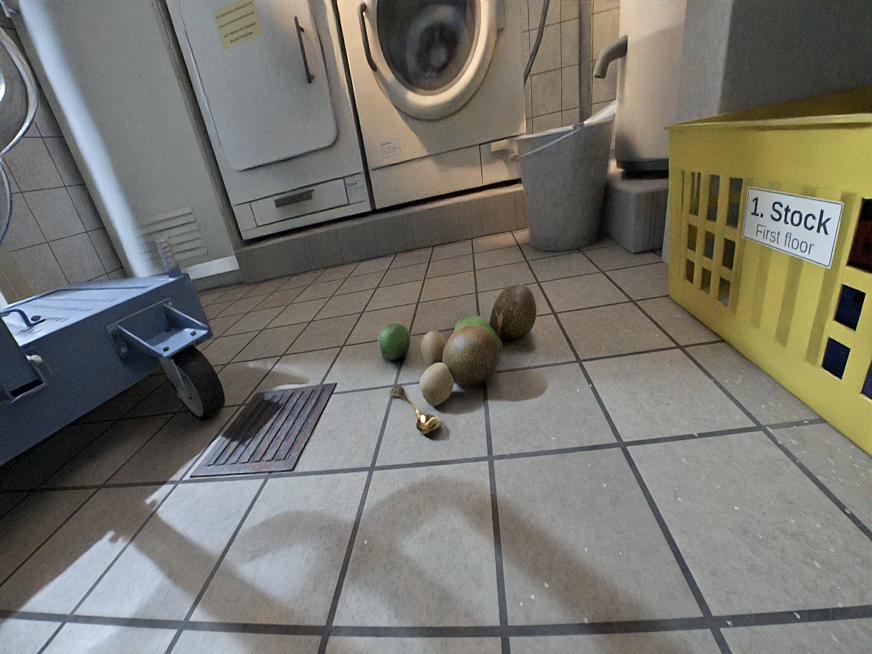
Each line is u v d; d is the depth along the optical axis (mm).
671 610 223
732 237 399
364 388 537
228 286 1388
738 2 451
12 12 1062
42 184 1157
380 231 1203
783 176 317
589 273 731
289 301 1020
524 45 1478
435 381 439
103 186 1267
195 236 1308
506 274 829
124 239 1345
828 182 275
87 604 313
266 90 1093
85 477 485
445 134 1127
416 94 1055
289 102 1101
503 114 1089
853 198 257
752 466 294
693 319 505
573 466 337
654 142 759
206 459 461
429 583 273
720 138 392
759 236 357
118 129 1180
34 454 571
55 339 455
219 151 1213
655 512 281
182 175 1224
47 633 295
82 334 481
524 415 413
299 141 1145
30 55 1109
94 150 1217
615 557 259
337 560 306
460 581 270
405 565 290
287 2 996
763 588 220
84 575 341
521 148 858
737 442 317
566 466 339
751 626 206
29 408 434
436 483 356
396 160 1173
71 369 472
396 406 481
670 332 490
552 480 329
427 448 401
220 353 787
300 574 301
